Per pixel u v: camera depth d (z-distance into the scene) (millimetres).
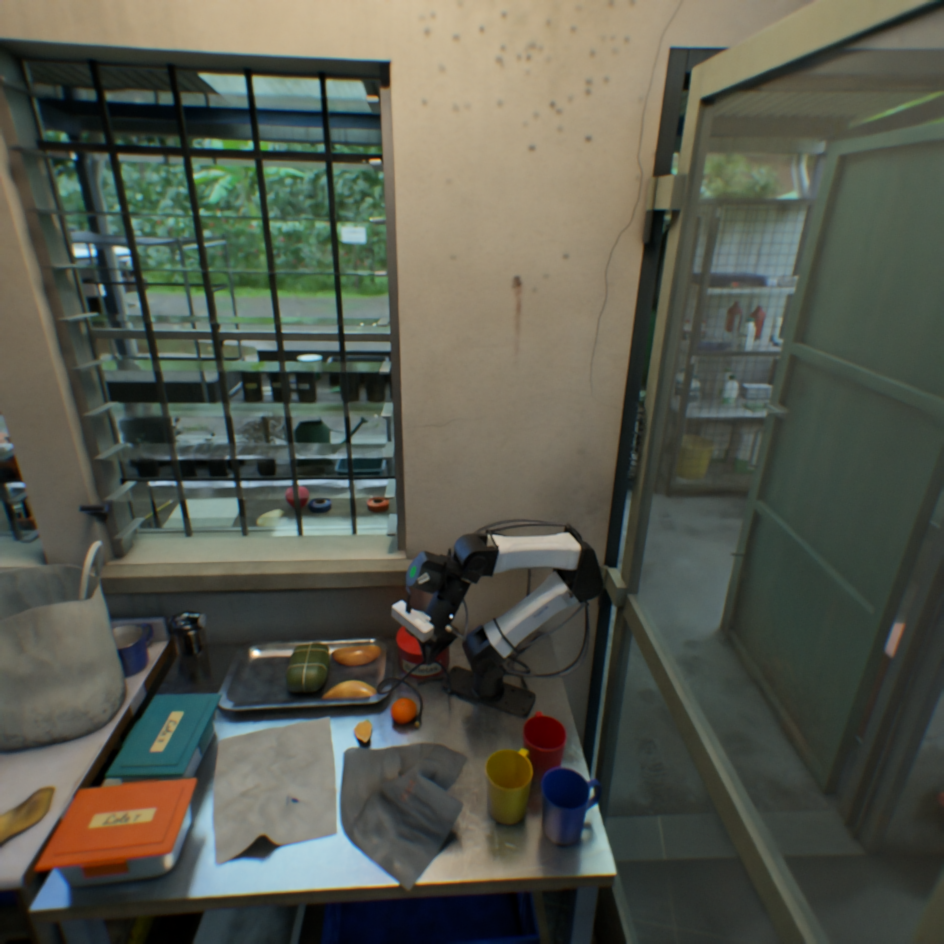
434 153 1080
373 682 1337
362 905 1495
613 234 1152
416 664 1337
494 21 1011
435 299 1179
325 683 1333
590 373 1256
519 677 1364
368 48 1015
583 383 1264
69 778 1096
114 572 1336
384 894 959
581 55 1037
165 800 997
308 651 1347
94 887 947
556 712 1273
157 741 1103
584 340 1228
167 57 1058
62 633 1090
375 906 1494
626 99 1066
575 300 1196
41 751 1148
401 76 1033
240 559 1391
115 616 1419
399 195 1103
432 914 1479
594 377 1260
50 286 1165
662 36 1034
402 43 1015
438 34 1013
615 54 1040
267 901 948
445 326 1200
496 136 1076
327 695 1286
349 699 1267
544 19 1014
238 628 1454
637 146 1096
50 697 1121
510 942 1240
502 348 1224
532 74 1043
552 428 1299
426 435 1289
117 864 913
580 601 1249
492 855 994
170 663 1481
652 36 1033
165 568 1353
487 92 1049
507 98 1054
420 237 1133
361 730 1217
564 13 1013
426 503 1352
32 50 1056
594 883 979
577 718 1633
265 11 989
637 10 1018
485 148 1082
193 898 932
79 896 935
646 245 1165
